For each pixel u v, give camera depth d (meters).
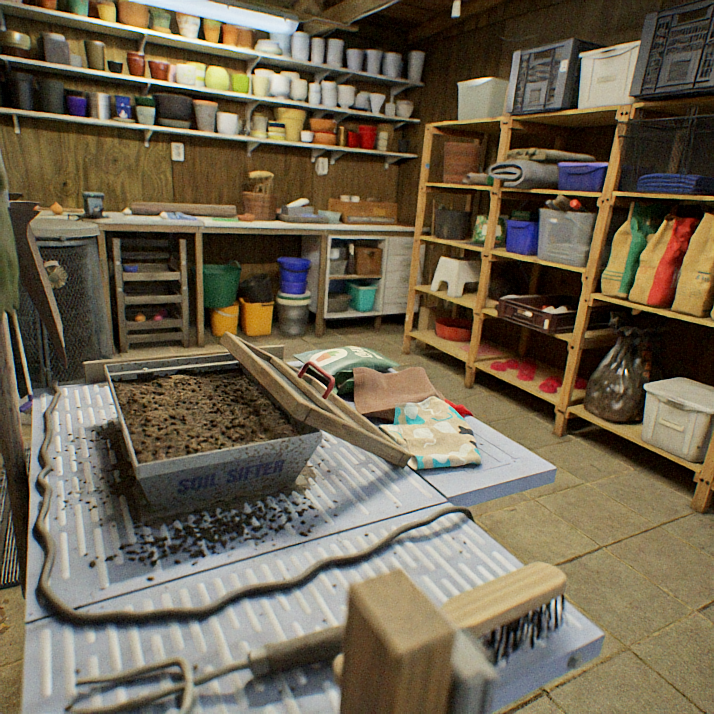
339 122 4.735
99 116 3.625
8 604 1.664
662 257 2.473
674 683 1.562
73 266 3.026
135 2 3.533
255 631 0.564
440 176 4.631
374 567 0.669
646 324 2.796
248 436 0.823
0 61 3.411
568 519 2.290
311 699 0.497
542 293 3.782
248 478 0.782
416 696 0.324
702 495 2.399
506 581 0.562
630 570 2.010
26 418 2.760
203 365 1.067
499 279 3.767
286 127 4.310
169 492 0.725
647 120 2.360
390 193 5.194
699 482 2.404
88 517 0.727
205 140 4.255
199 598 0.603
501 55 3.920
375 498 0.814
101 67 3.553
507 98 3.095
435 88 4.587
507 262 4.043
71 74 3.665
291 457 0.791
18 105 3.410
